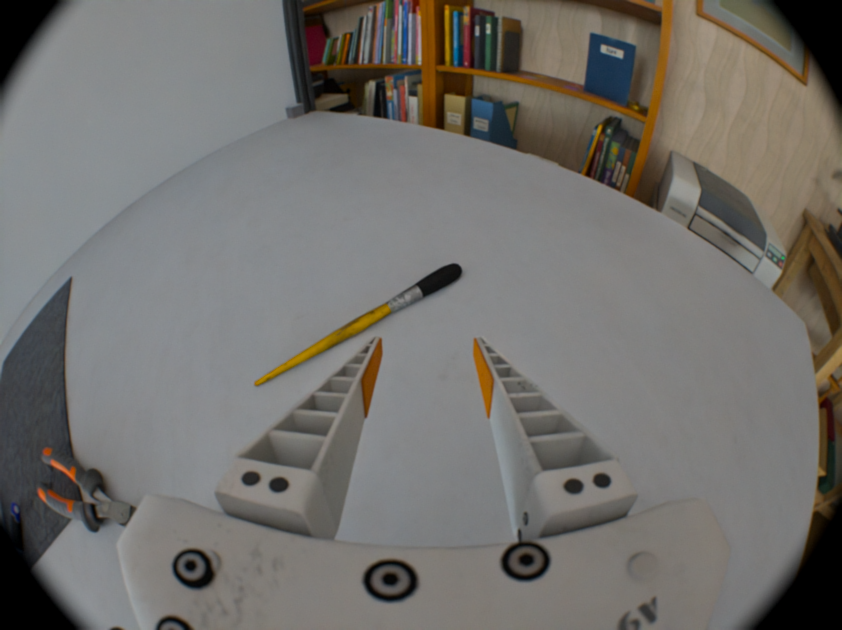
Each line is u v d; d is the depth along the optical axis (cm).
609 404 20.5
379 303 27.9
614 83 64.8
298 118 73.7
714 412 18.1
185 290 30.2
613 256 31.6
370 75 143.7
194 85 49.1
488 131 101.0
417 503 17.0
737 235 48.8
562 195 40.3
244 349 24.9
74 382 21.0
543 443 7.1
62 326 26.3
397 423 20.7
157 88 41.7
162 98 44.4
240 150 60.7
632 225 36.0
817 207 35.0
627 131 84.3
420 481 18.0
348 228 35.6
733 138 56.0
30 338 24.4
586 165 85.1
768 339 21.8
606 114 88.9
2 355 21.2
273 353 24.6
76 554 8.0
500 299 27.8
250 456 6.5
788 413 14.9
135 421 19.4
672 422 18.5
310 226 36.3
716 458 15.3
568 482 5.4
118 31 23.2
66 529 9.3
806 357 18.3
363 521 16.2
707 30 36.8
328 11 123.0
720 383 19.8
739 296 26.9
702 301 26.6
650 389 20.8
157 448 18.1
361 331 26.0
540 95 101.4
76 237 40.9
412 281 29.5
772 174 49.0
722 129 57.7
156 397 21.2
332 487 6.9
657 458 16.9
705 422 17.7
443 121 114.6
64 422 17.0
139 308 28.6
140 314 28.0
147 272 33.1
